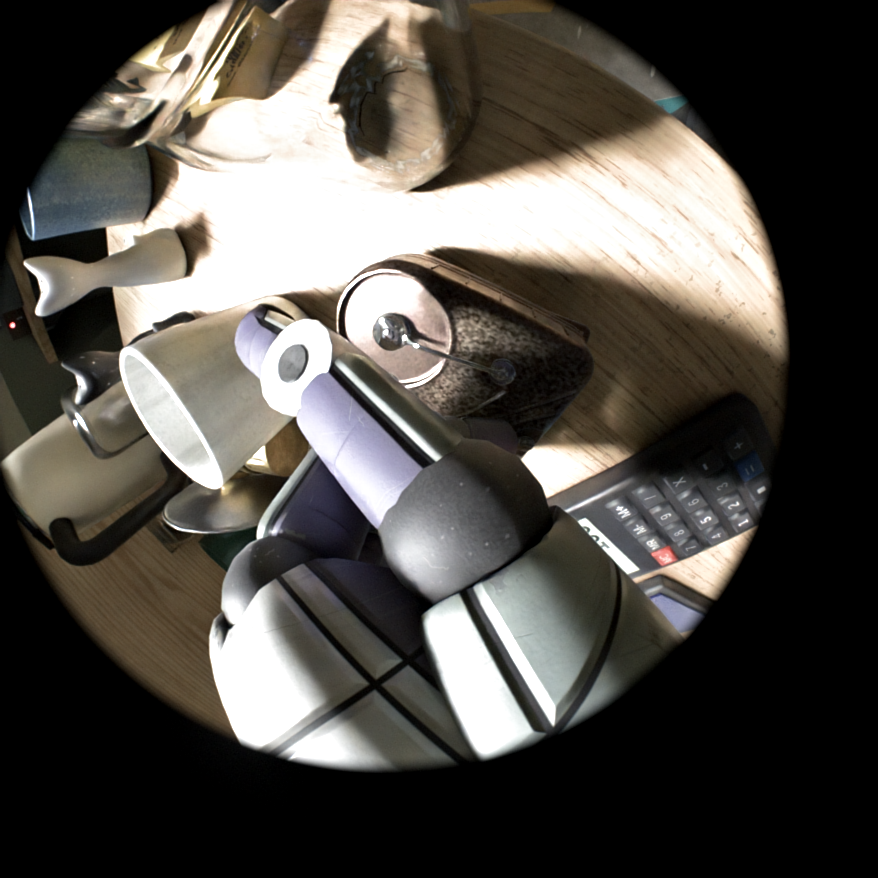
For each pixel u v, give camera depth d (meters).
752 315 0.073
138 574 0.298
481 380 0.099
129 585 0.281
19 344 0.496
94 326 0.672
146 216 0.194
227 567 0.303
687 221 0.074
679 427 0.106
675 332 0.093
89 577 0.257
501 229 0.107
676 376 0.099
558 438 0.138
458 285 0.089
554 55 0.067
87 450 0.213
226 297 0.193
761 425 0.077
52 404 0.472
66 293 0.123
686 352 0.093
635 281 0.093
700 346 0.089
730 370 0.086
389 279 0.098
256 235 0.157
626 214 0.084
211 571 0.355
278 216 0.145
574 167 0.085
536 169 0.091
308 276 0.156
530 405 0.095
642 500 0.112
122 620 0.246
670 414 0.106
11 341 0.485
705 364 0.091
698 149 0.061
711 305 0.081
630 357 0.106
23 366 0.474
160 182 0.170
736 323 0.078
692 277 0.081
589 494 0.130
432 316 0.098
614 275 0.096
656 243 0.083
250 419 0.117
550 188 0.092
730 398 0.087
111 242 0.240
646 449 0.116
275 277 0.166
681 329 0.091
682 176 0.068
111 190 0.145
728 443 0.085
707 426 0.091
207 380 0.103
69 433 0.208
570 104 0.074
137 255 0.159
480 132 0.092
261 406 0.123
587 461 0.136
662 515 0.111
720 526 0.098
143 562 0.313
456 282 0.089
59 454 0.193
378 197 0.121
